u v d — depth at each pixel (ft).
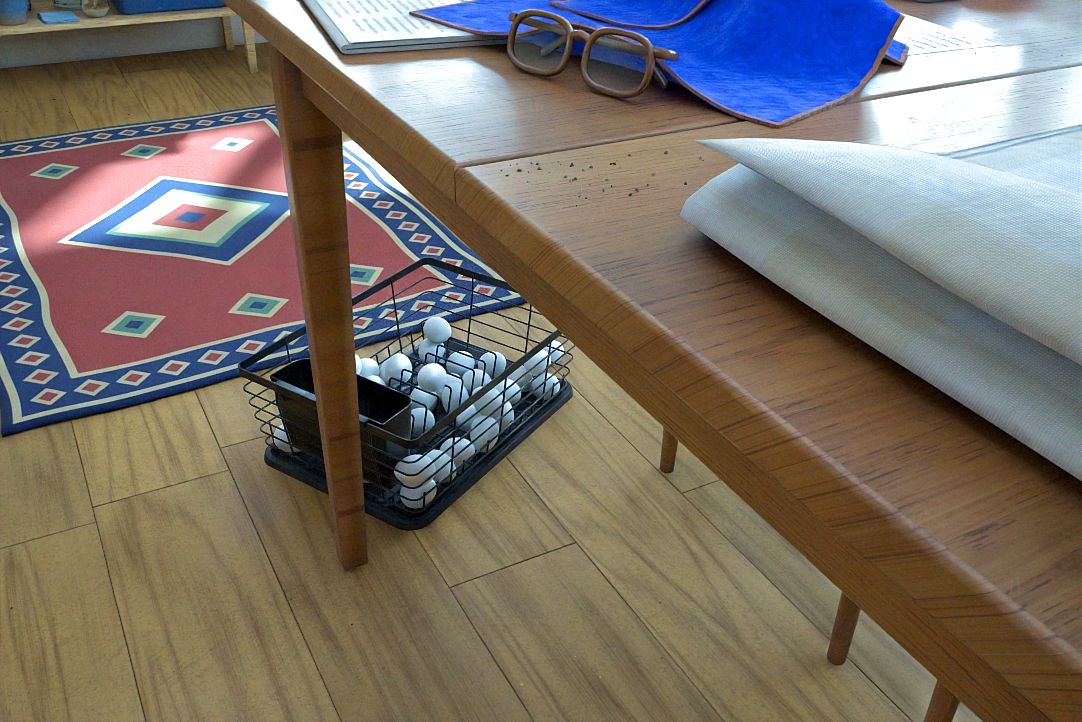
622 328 1.354
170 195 7.735
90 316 6.115
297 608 4.151
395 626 4.082
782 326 1.287
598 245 1.479
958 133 1.964
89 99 9.724
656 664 3.953
